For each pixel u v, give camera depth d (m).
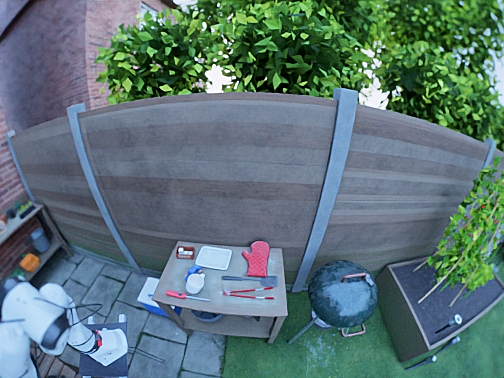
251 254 1.076
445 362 0.560
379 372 0.745
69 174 0.999
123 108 0.783
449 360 0.553
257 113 0.806
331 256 1.299
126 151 0.908
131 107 0.783
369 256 1.318
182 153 0.914
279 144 0.877
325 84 1.054
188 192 1.031
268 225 1.138
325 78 1.027
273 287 0.892
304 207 1.060
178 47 1.021
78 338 0.319
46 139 0.841
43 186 1.087
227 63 1.351
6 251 0.720
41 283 1.014
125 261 1.502
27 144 0.848
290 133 0.848
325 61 1.172
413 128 0.780
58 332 0.157
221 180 0.985
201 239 1.230
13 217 0.845
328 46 1.000
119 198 1.084
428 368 0.597
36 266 0.947
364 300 0.740
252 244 1.159
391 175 0.936
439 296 0.944
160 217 1.146
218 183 0.995
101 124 0.818
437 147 0.816
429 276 1.165
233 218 1.118
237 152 0.906
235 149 0.898
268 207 1.066
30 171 0.998
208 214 1.110
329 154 0.892
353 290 0.788
